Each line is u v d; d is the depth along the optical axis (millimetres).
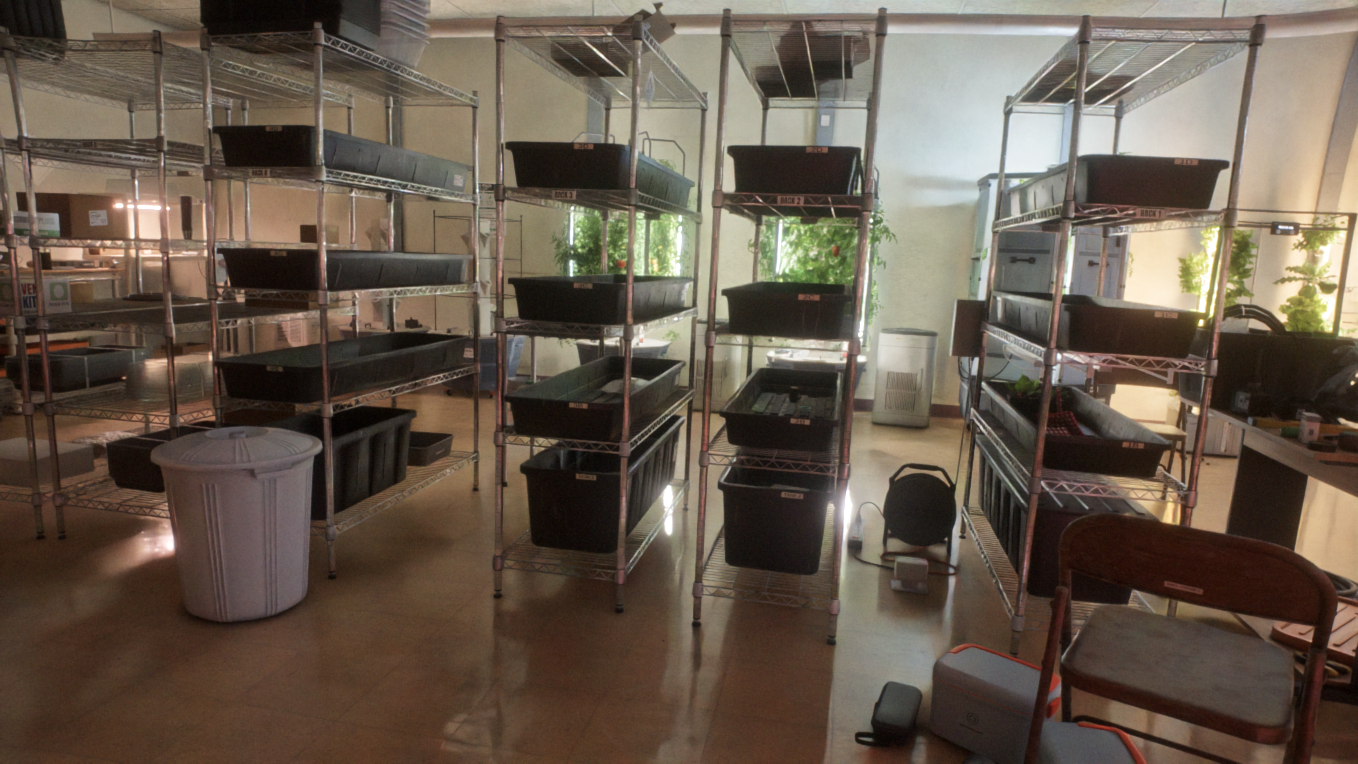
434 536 3476
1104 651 1709
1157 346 2370
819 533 2780
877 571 3294
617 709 2223
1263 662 1660
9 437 4811
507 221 6906
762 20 2373
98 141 2902
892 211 6547
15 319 3070
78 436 4904
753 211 3359
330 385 2995
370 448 3286
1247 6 5352
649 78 2625
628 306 2622
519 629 2661
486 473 4471
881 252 6614
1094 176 2319
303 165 2773
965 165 6387
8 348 5331
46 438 4823
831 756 2056
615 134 6868
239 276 2875
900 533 3575
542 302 2690
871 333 6735
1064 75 2847
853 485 4544
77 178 6239
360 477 3230
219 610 2584
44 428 5067
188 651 2419
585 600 2897
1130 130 6118
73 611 2628
